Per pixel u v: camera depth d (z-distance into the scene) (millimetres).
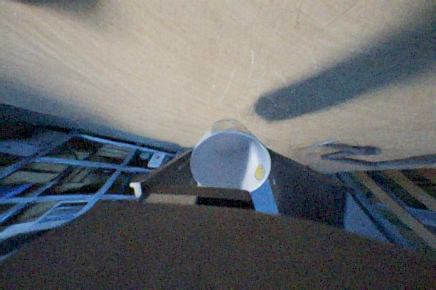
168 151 2225
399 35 140
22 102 329
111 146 1900
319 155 358
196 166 111
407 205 1560
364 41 140
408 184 618
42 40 189
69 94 271
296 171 58
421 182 1374
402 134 253
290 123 246
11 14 175
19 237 1606
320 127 249
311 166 443
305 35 133
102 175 1866
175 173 73
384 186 1654
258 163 112
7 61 234
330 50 143
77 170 1823
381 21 131
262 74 164
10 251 1405
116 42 164
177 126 315
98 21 153
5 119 1827
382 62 155
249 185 109
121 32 154
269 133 287
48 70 229
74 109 318
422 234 581
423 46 148
